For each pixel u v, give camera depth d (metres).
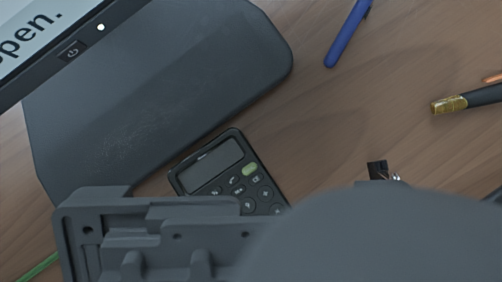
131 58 0.300
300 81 0.293
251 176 0.285
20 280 0.308
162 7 0.299
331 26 0.293
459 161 0.272
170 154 0.290
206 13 0.294
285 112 0.293
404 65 0.282
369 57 0.287
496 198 0.245
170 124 0.291
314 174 0.286
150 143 0.292
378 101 0.283
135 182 0.293
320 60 0.292
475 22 0.277
